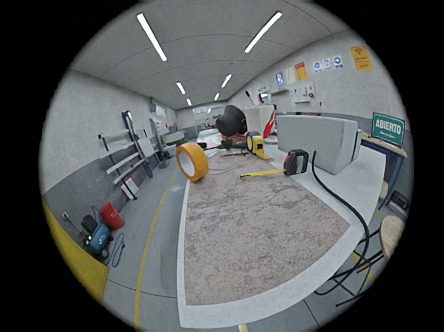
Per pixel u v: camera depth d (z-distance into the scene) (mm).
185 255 112
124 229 1007
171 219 1246
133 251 718
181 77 2697
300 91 2006
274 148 461
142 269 546
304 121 252
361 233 56
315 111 1860
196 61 1957
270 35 994
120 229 990
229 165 368
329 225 101
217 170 348
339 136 156
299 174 244
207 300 54
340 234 79
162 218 1266
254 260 97
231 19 630
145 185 2297
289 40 1015
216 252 115
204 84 3963
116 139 1625
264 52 1722
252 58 2097
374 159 174
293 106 2514
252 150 414
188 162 336
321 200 149
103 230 663
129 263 557
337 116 1330
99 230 605
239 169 329
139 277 450
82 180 656
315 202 151
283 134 371
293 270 70
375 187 95
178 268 92
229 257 107
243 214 172
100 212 790
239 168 335
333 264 51
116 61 652
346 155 179
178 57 1544
